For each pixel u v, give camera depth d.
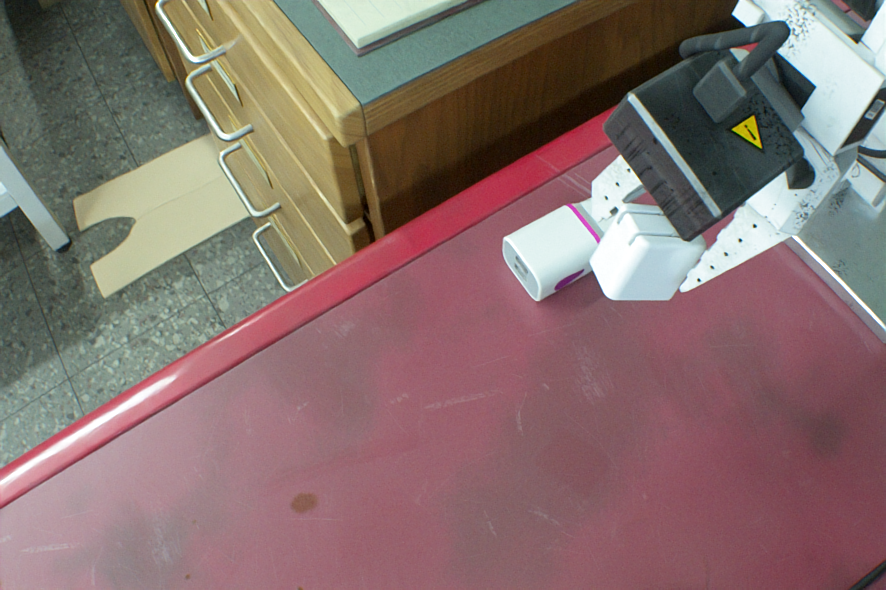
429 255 0.500
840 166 0.258
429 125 0.542
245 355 0.474
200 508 0.431
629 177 0.329
